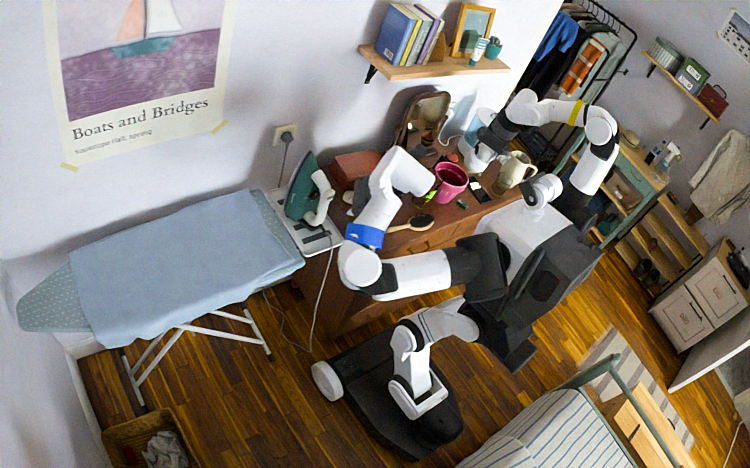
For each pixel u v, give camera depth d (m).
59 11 0.625
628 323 2.874
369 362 1.937
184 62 0.970
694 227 2.793
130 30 0.795
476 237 0.939
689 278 2.640
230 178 1.441
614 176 3.059
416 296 2.319
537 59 2.960
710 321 2.528
